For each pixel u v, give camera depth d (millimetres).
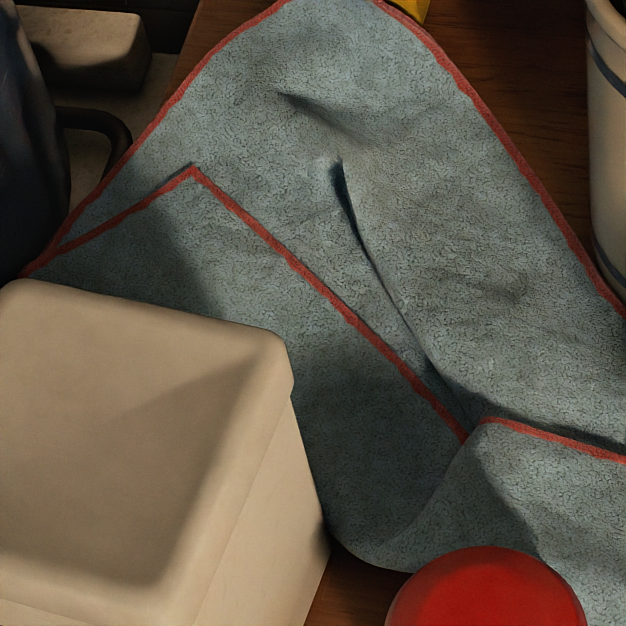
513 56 732
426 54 720
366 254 680
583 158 695
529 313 644
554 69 725
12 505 492
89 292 531
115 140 785
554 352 630
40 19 818
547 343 632
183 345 516
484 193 689
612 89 558
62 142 728
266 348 509
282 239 691
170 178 719
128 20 809
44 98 704
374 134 710
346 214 694
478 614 520
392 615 528
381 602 595
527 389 617
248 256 686
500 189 689
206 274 684
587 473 592
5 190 657
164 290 682
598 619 554
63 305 530
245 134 722
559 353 630
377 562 587
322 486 608
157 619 467
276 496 535
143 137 733
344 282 674
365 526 596
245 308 672
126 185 720
